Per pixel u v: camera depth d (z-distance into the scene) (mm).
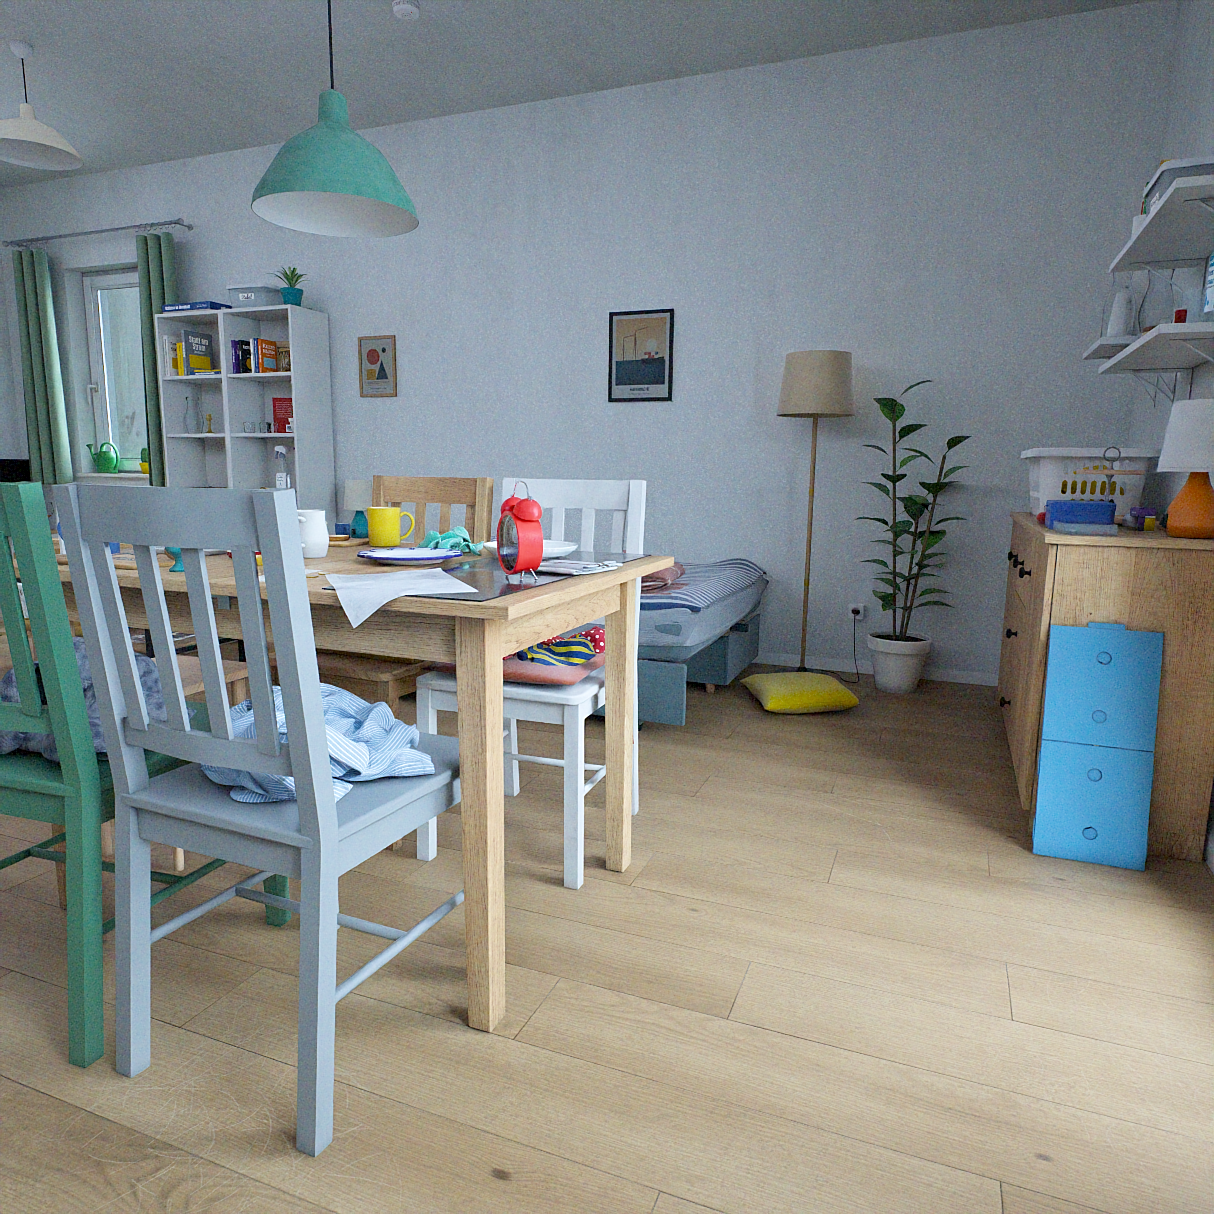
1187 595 2033
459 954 1673
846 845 2183
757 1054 1398
